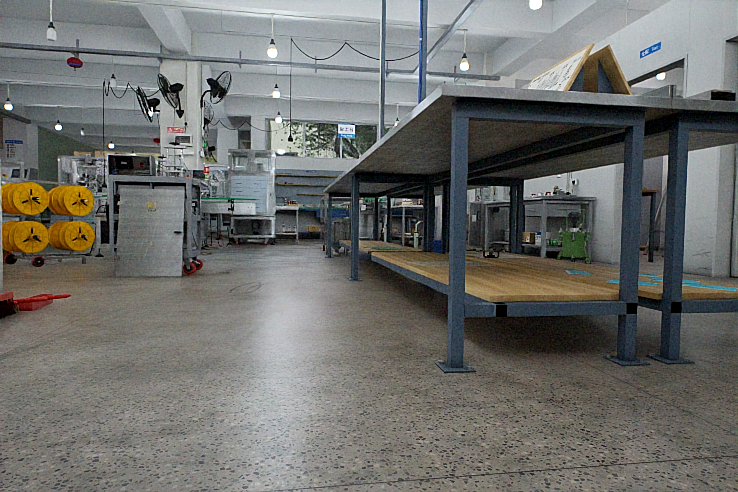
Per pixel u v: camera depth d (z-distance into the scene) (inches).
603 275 86.58
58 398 47.59
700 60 177.28
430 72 335.75
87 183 360.80
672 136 62.90
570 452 37.65
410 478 33.48
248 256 242.80
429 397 49.11
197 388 50.88
